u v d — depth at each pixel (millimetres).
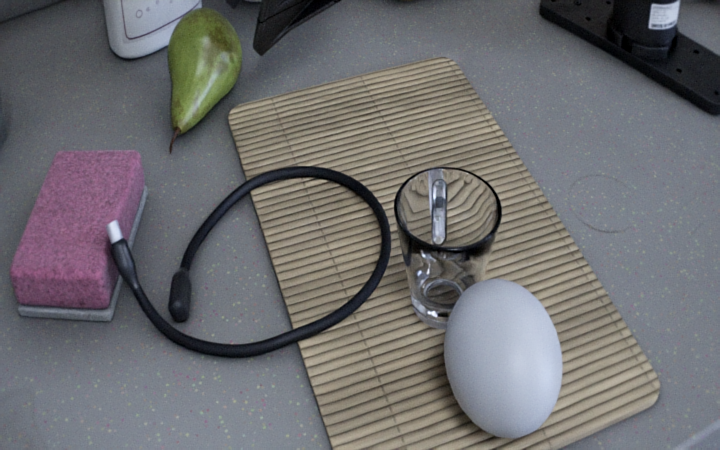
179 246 577
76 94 707
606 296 534
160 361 509
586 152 640
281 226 584
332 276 551
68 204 554
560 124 664
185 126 647
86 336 522
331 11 786
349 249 568
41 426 474
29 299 523
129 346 517
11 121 684
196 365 507
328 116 668
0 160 648
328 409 480
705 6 803
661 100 687
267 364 508
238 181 623
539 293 537
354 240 573
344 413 478
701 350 504
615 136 653
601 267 557
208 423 478
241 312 536
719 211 592
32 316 532
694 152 640
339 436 468
